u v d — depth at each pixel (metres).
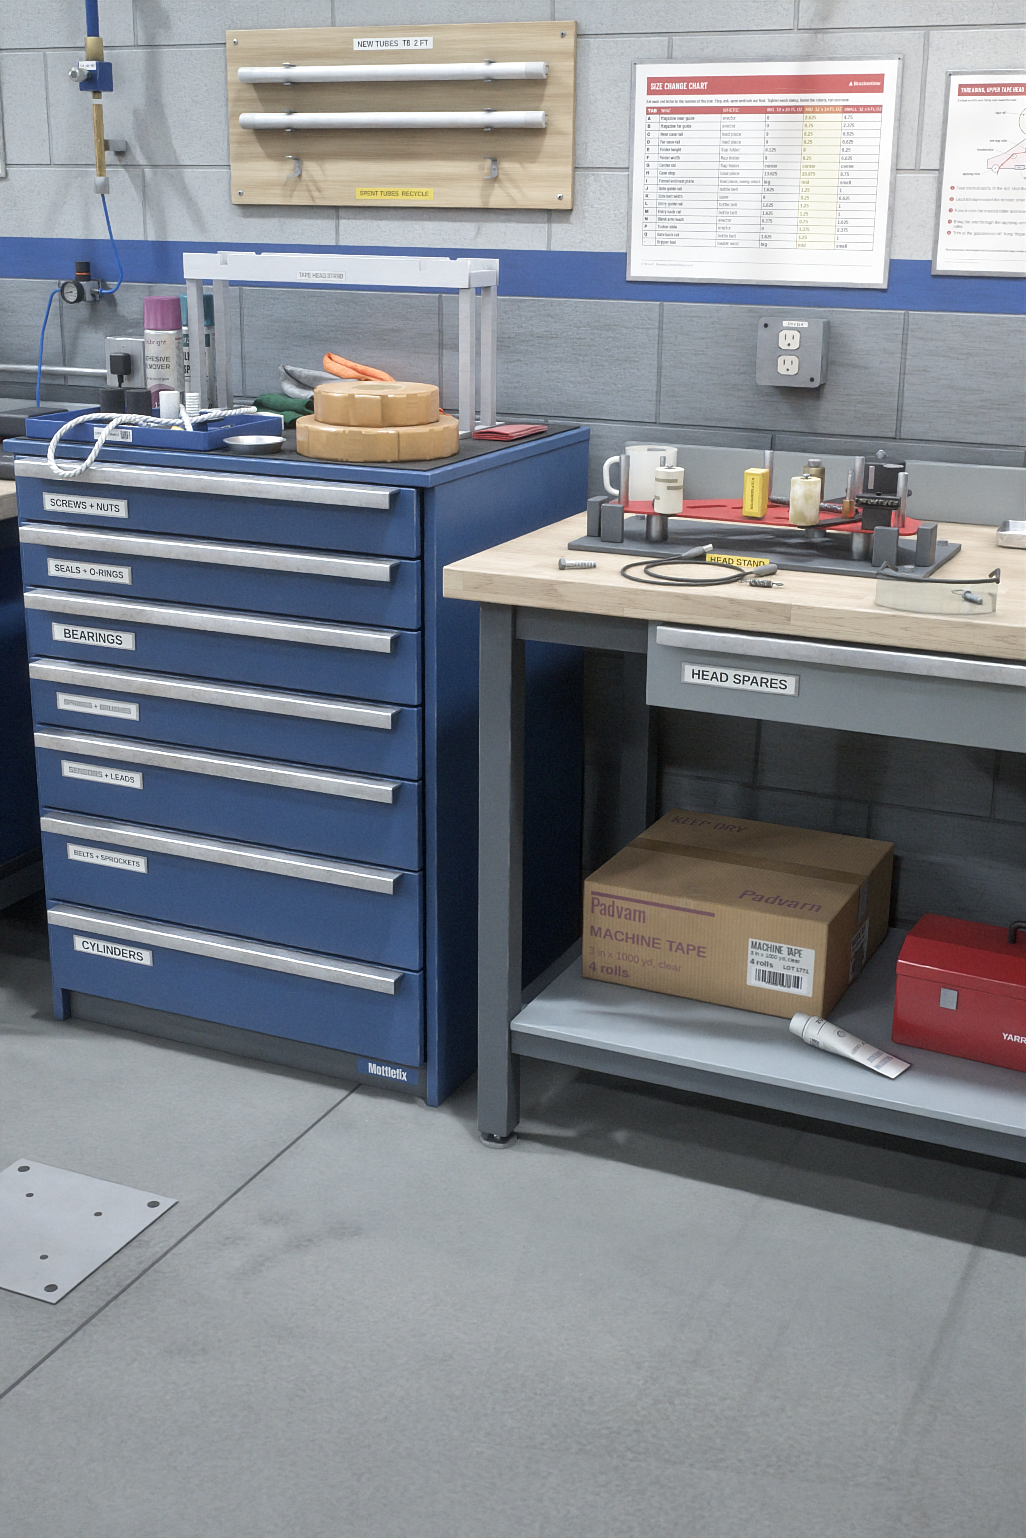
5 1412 2.159
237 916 2.919
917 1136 2.479
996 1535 1.979
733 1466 2.081
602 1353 2.281
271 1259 2.473
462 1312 2.361
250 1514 1.998
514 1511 2.007
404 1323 2.337
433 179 3.085
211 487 2.676
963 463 2.862
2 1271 2.432
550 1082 2.972
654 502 2.632
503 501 2.803
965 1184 2.680
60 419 2.923
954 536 2.737
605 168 2.969
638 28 2.885
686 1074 2.603
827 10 2.761
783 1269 2.463
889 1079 2.534
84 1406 2.171
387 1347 2.288
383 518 2.610
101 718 2.924
